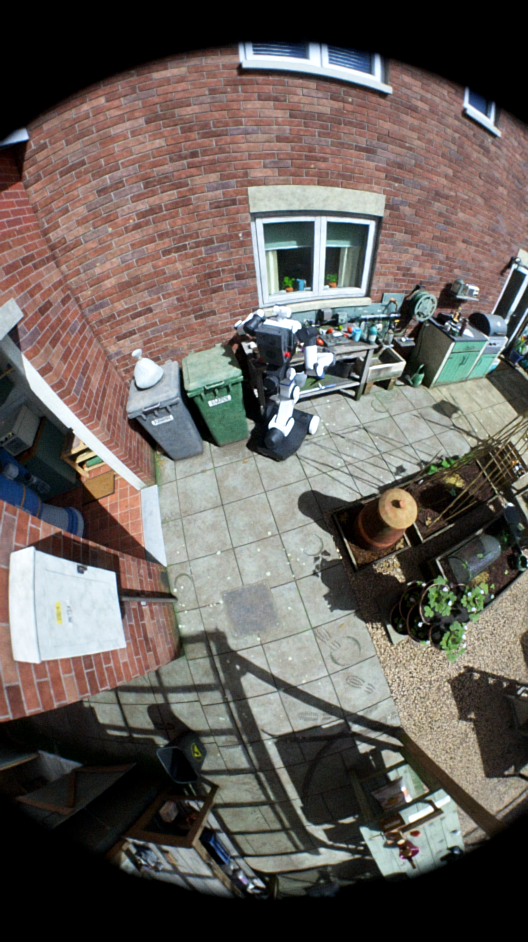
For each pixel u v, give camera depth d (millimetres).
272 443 2279
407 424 2710
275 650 1673
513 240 1371
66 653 531
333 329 2339
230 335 2207
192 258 1439
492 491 2045
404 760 909
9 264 519
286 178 1011
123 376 2129
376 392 2992
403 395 2956
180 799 738
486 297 2297
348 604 1827
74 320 1295
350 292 2135
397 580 1880
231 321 2076
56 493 2466
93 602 813
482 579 1524
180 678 1544
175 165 736
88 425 1508
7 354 782
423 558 1946
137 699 1402
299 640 1706
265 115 506
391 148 731
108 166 547
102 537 2206
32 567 556
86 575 846
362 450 2560
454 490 2098
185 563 2070
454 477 2184
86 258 1063
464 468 2227
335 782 962
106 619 844
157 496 2417
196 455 2624
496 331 2288
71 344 1265
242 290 1829
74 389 1287
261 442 2467
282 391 2162
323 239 1575
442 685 1328
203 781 985
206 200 1052
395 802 602
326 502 2296
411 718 1228
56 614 579
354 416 2798
